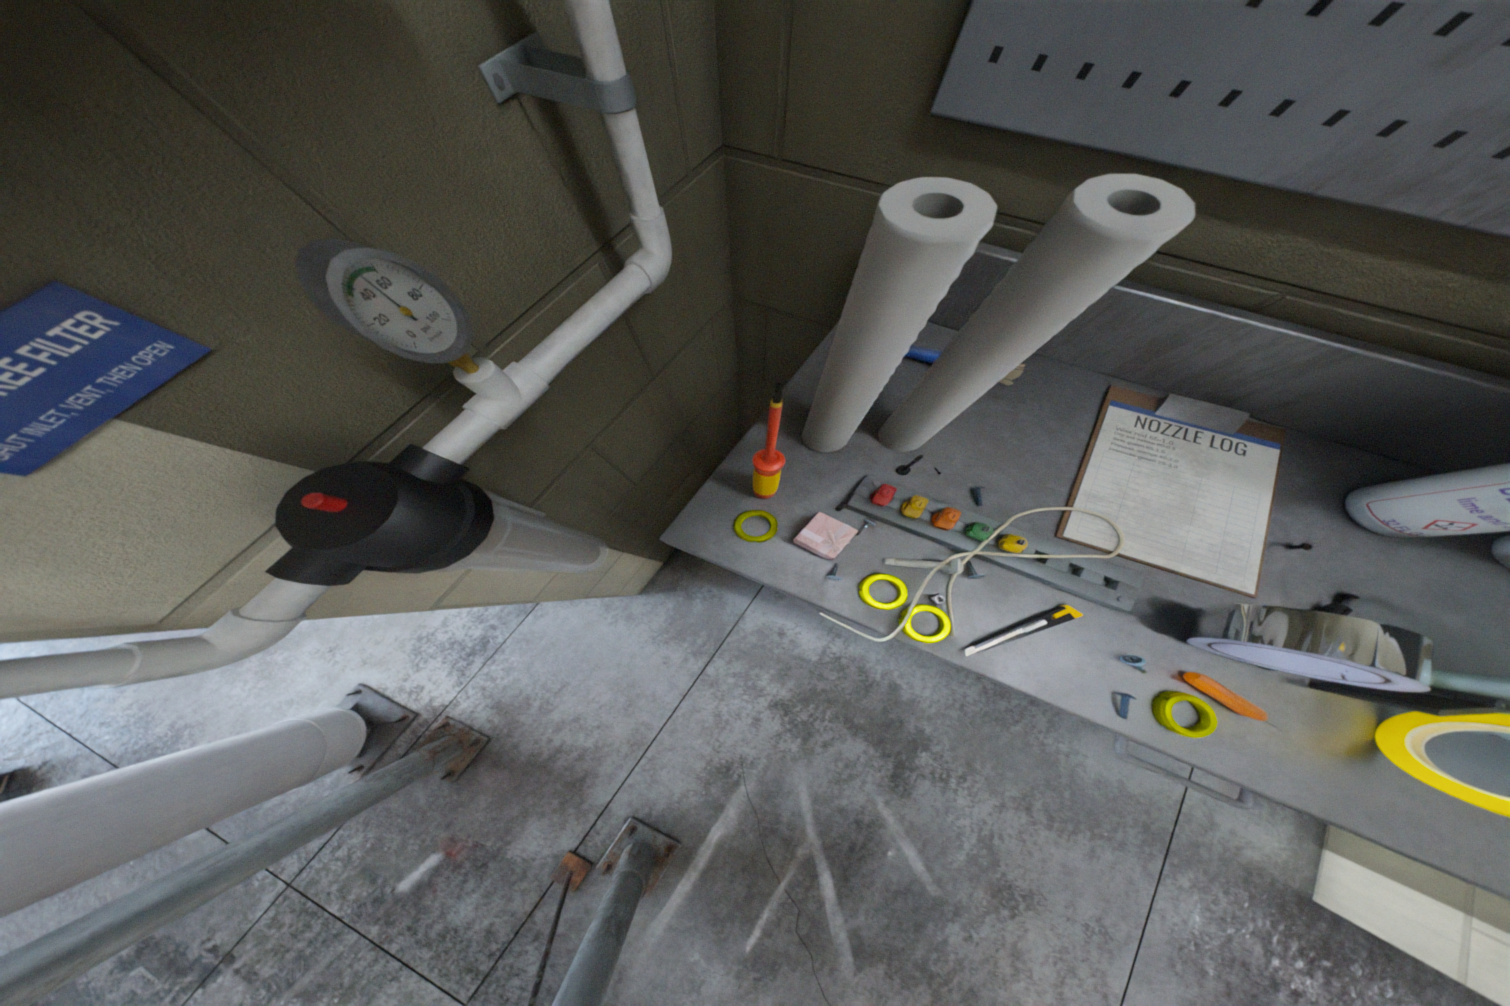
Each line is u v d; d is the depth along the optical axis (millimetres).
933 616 340
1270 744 303
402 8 173
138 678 179
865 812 1026
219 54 144
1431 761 297
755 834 1014
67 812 597
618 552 838
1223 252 306
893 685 1129
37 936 968
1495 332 286
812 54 293
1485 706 258
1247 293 324
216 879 589
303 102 166
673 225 392
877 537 365
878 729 1091
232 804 765
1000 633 329
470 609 1224
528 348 335
